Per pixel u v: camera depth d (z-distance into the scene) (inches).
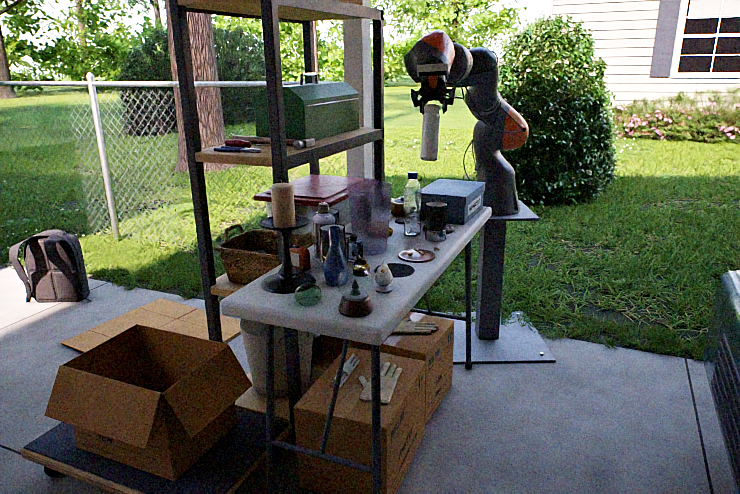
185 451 66.49
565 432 81.56
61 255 124.80
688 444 78.67
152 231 177.30
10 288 137.36
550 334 109.01
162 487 64.47
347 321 51.79
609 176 218.83
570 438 80.26
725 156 297.04
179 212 197.34
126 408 62.60
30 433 83.03
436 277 65.04
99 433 63.02
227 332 111.99
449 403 88.85
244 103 490.92
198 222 73.47
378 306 54.86
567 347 105.55
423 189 84.72
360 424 64.84
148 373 80.15
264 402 81.66
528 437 80.60
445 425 83.51
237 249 80.34
